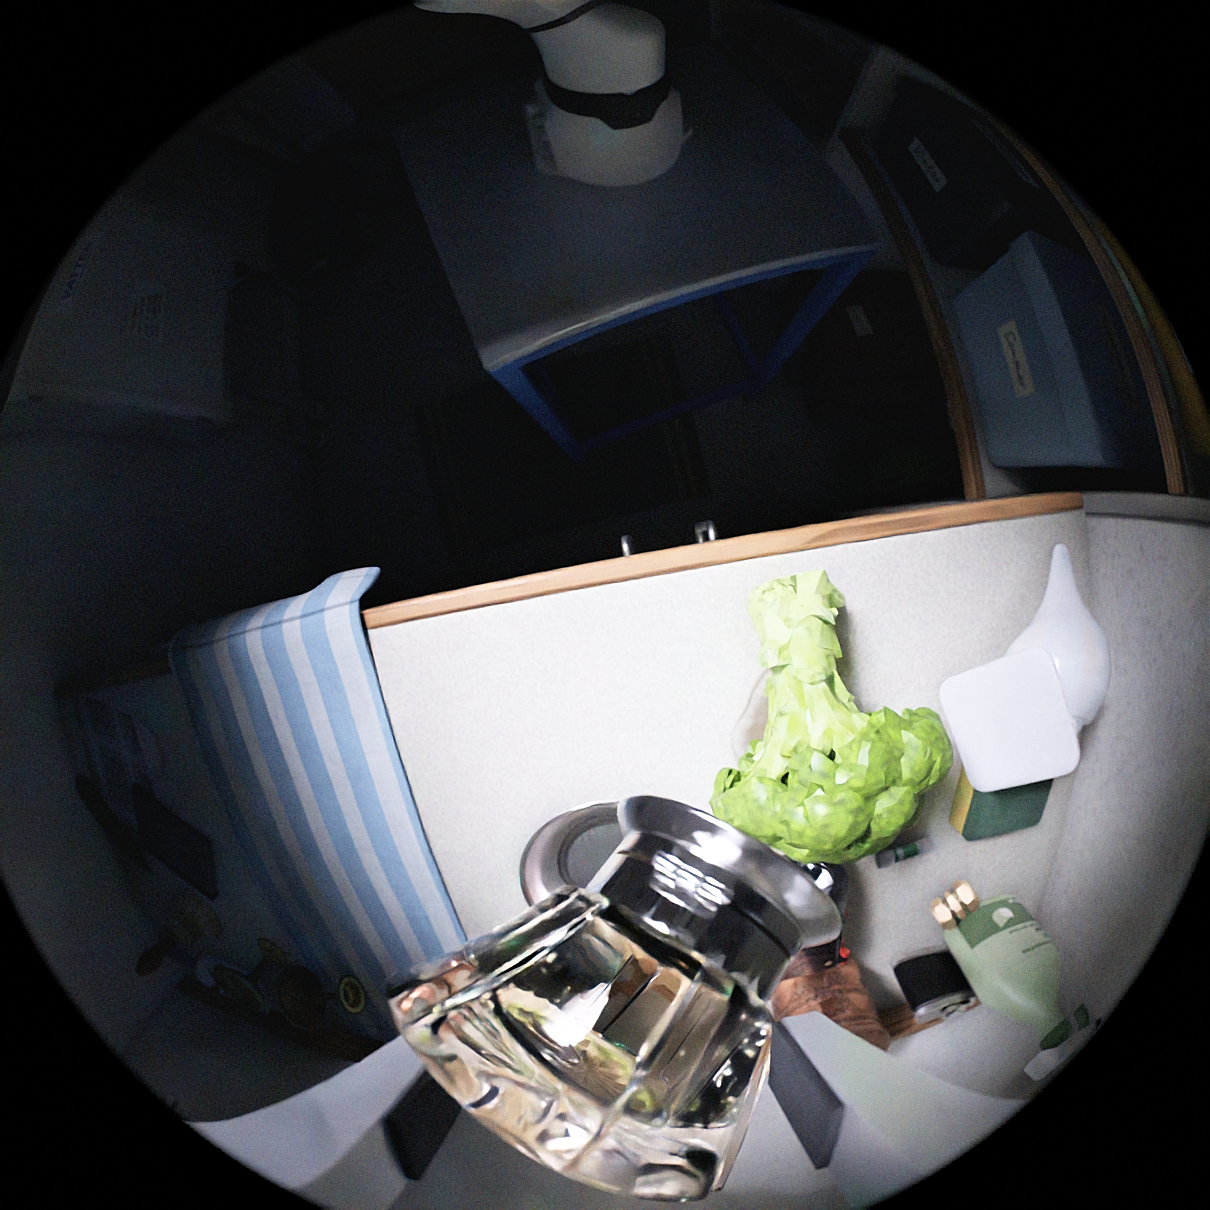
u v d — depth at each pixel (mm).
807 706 263
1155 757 203
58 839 365
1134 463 270
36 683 399
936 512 303
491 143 400
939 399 909
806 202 386
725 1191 215
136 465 647
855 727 235
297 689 368
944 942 362
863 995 305
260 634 359
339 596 359
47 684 424
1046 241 238
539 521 1201
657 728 348
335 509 1249
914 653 321
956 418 489
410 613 350
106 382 450
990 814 303
